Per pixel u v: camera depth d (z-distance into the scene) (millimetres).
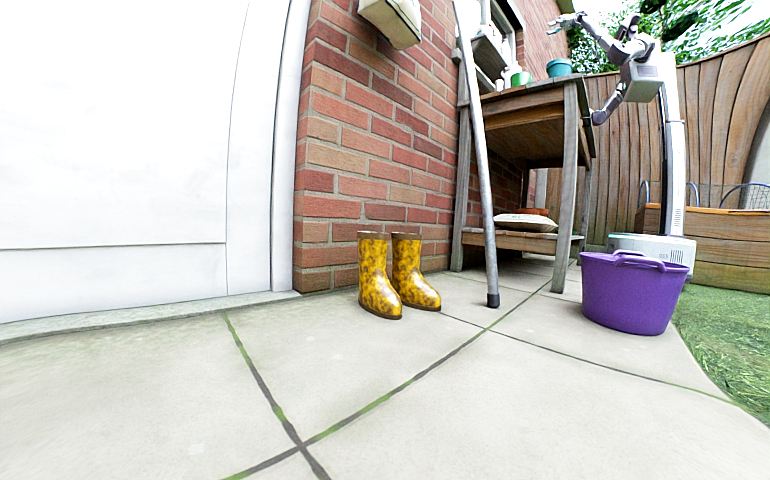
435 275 1096
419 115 952
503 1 1576
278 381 319
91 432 164
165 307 492
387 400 300
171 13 401
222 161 564
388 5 577
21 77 283
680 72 1320
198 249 555
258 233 658
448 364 391
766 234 824
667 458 167
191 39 453
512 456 213
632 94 1089
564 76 773
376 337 476
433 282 962
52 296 332
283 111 642
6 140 280
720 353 343
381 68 784
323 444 225
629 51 767
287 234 700
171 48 428
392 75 823
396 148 881
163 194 481
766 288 828
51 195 317
